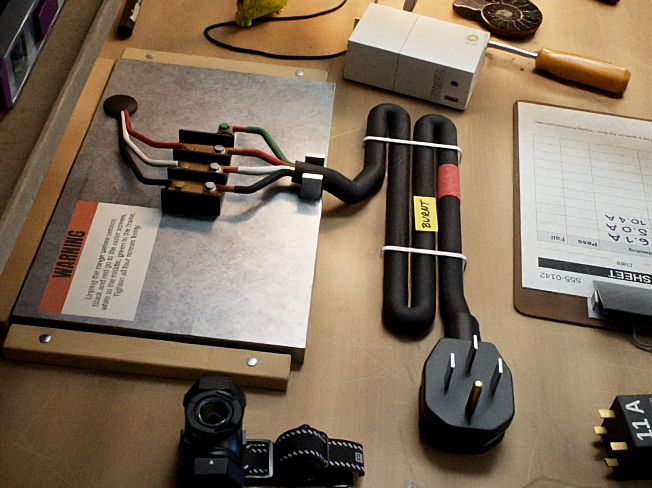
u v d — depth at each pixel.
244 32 1.088
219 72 0.992
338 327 0.785
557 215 0.904
